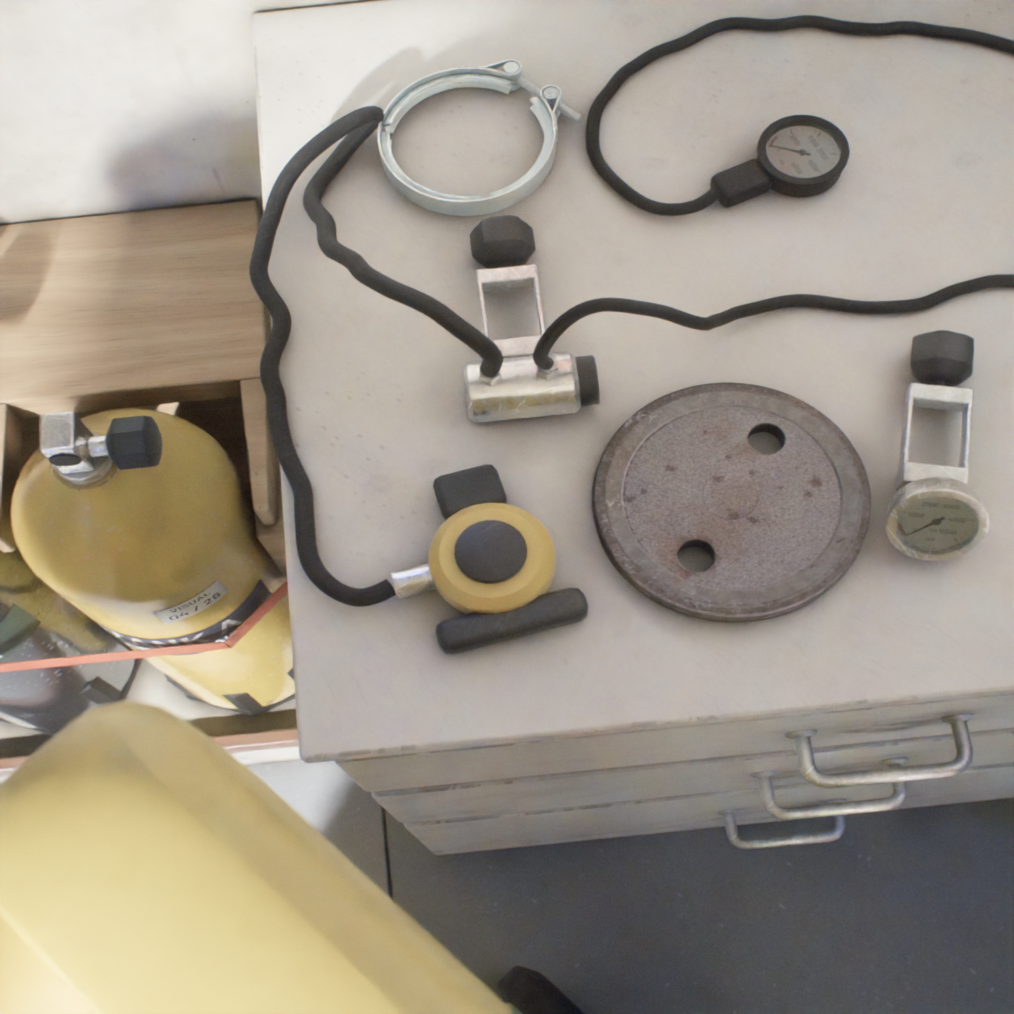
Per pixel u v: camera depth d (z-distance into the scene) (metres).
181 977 0.412
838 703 0.872
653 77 1.031
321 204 0.960
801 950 1.635
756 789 1.291
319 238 0.911
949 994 1.613
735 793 1.291
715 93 1.025
